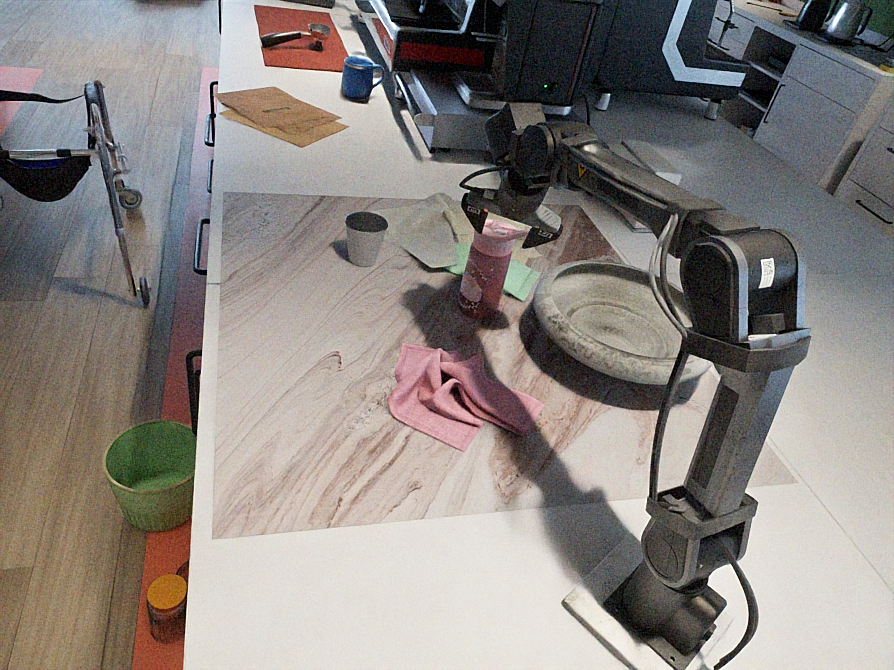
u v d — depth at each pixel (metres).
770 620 0.770
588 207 1.566
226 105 1.692
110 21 4.864
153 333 2.314
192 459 1.794
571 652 0.701
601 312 1.152
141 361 2.199
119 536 1.698
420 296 1.167
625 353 0.960
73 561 1.627
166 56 4.481
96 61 4.209
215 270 1.132
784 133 3.931
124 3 5.263
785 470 0.969
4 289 2.370
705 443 0.603
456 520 0.809
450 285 1.210
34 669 1.426
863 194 3.436
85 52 4.300
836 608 0.797
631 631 0.718
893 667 0.748
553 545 0.803
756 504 0.641
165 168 3.257
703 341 0.558
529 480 0.876
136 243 2.721
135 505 1.613
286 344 1.011
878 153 3.351
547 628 0.718
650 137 2.026
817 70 3.699
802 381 1.153
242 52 2.039
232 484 0.797
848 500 0.943
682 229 0.589
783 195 1.826
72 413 1.983
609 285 1.183
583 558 0.796
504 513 0.829
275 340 1.014
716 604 0.670
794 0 4.572
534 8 1.533
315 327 1.054
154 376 2.155
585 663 0.694
